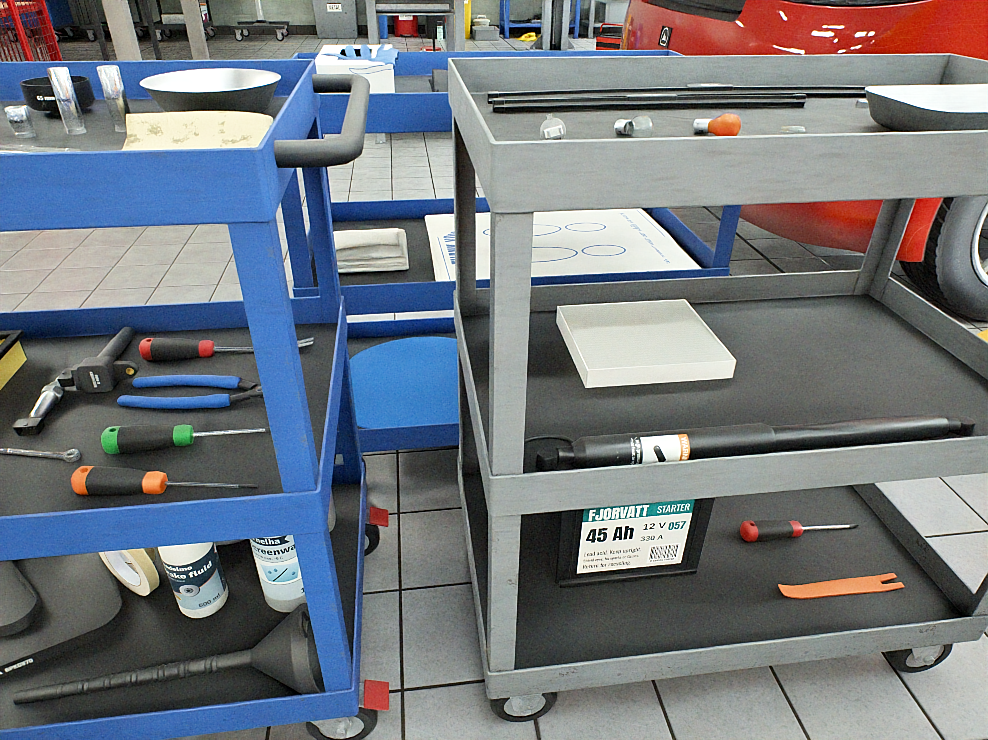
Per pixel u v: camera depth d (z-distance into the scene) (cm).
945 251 192.0
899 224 108.6
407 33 825.9
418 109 100.8
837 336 104.1
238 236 52.8
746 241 266.8
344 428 117.4
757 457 72.7
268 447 80.0
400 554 128.8
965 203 184.2
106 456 78.3
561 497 72.0
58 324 100.8
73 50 704.5
